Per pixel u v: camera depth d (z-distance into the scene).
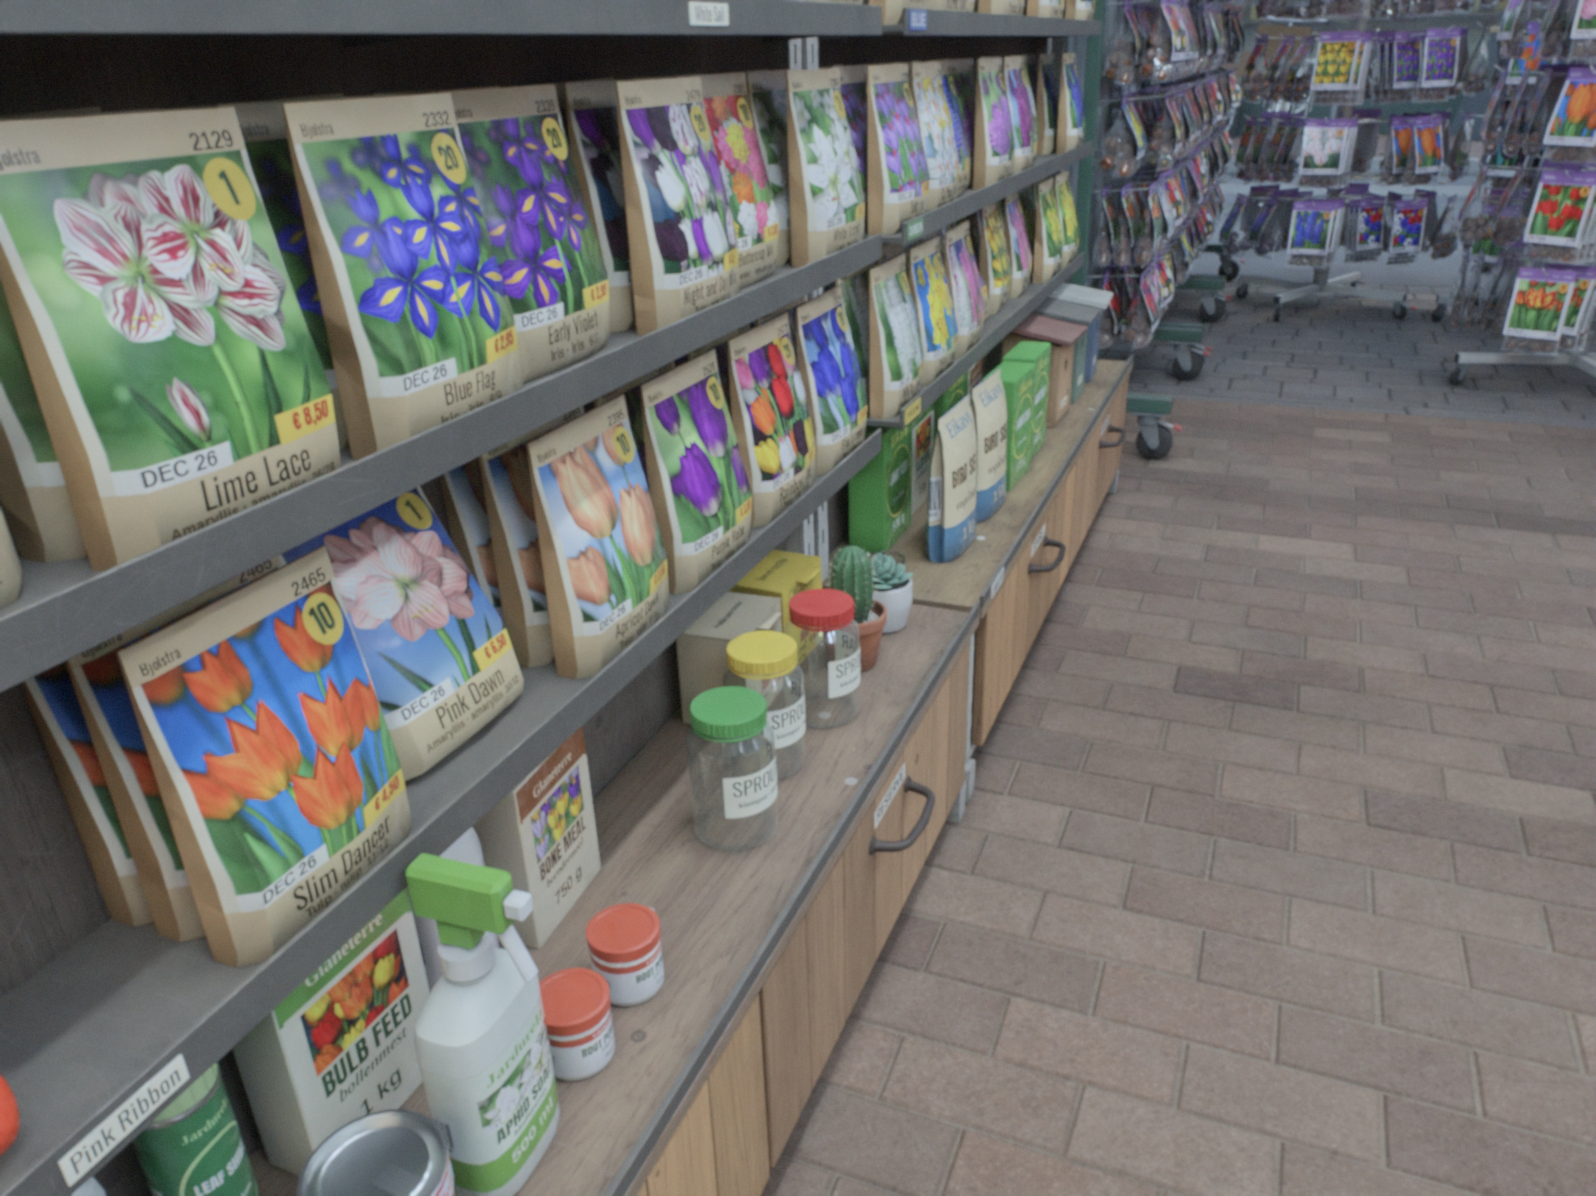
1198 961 1.487
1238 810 1.770
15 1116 0.551
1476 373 3.999
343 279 0.677
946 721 1.550
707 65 1.266
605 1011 0.902
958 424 1.768
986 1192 1.192
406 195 0.717
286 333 0.627
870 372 1.626
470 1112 0.766
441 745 0.848
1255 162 4.768
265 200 0.687
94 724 0.638
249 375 0.601
